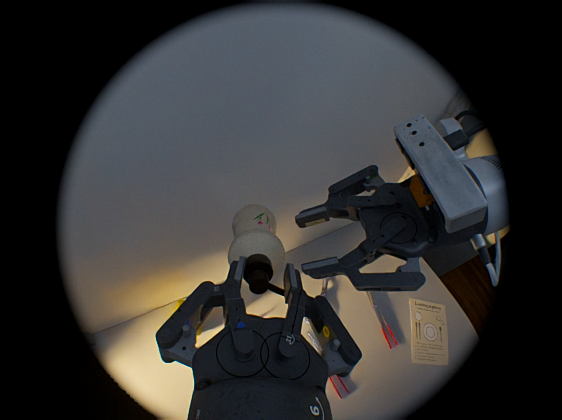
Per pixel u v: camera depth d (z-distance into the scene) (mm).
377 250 188
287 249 691
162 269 420
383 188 198
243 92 220
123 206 255
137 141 203
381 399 480
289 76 229
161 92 178
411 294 662
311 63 227
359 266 192
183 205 311
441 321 612
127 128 186
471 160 153
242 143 276
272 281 645
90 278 322
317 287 648
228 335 121
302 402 75
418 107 399
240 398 72
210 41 162
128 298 441
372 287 165
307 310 166
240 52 183
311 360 117
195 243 406
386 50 250
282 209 466
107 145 187
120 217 266
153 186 258
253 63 198
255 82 217
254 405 70
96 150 183
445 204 108
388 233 171
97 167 197
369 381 507
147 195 263
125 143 197
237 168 307
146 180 245
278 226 524
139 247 332
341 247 741
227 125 244
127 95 163
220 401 72
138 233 307
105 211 245
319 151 368
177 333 113
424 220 166
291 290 176
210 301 154
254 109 244
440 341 574
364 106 327
